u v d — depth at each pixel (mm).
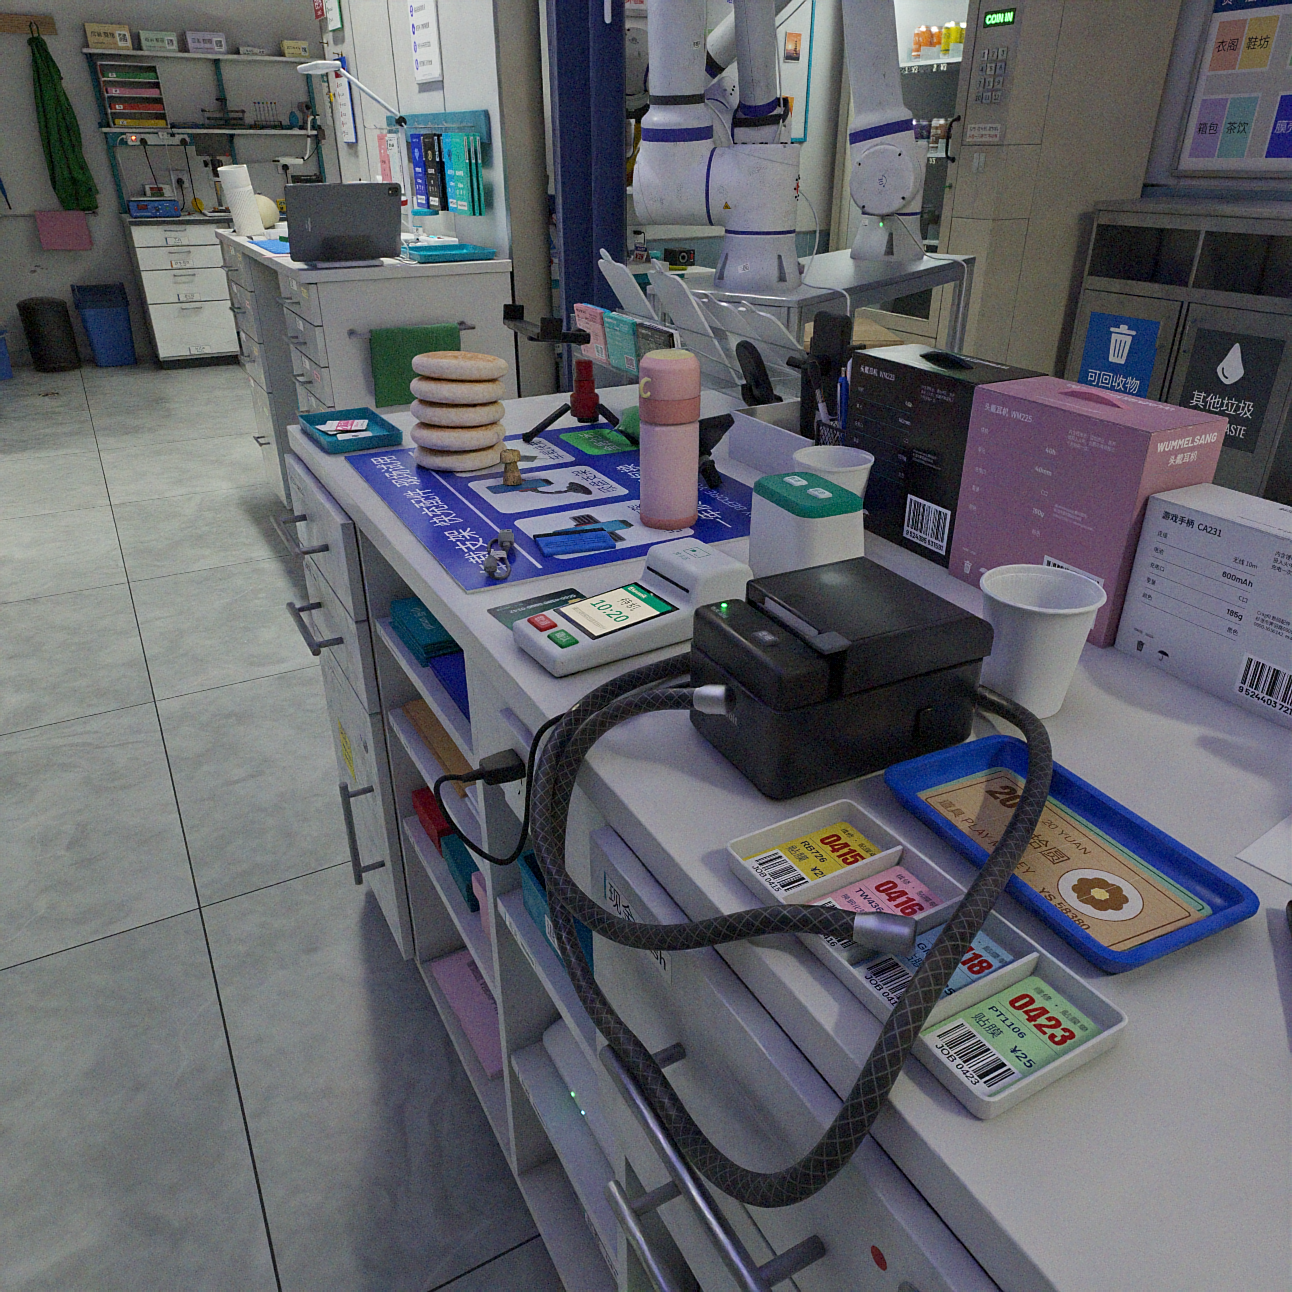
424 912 1424
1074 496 780
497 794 930
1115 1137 404
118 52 5312
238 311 3137
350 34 3166
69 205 5533
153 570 3037
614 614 784
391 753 1295
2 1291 1144
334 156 6114
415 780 1329
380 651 1230
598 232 2351
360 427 1374
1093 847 560
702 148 2163
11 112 5327
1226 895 516
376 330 2296
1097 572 776
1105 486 753
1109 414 755
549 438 1340
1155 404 782
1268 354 3222
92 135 5522
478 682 852
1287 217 3080
